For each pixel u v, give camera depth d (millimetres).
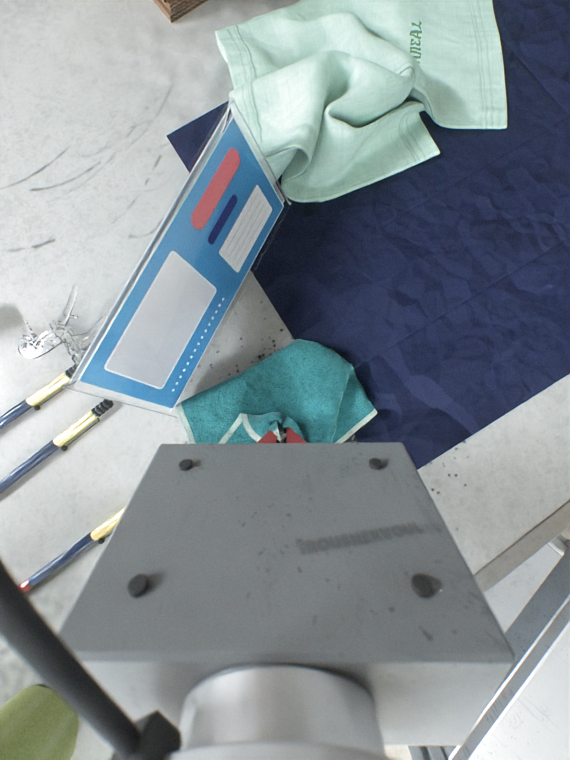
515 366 255
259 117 274
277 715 71
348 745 70
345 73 259
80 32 319
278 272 274
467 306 264
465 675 82
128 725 62
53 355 273
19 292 282
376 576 97
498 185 278
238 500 124
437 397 254
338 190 280
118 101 306
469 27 297
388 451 148
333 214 280
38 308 279
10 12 326
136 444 259
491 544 239
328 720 72
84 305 278
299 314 268
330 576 97
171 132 299
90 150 300
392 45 257
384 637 83
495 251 269
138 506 122
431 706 90
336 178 280
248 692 75
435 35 296
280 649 81
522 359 256
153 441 259
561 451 246
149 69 310
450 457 249
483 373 255
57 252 286
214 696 77
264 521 115
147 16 319
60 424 264
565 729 311
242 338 268
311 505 121
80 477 257
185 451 150
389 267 271
